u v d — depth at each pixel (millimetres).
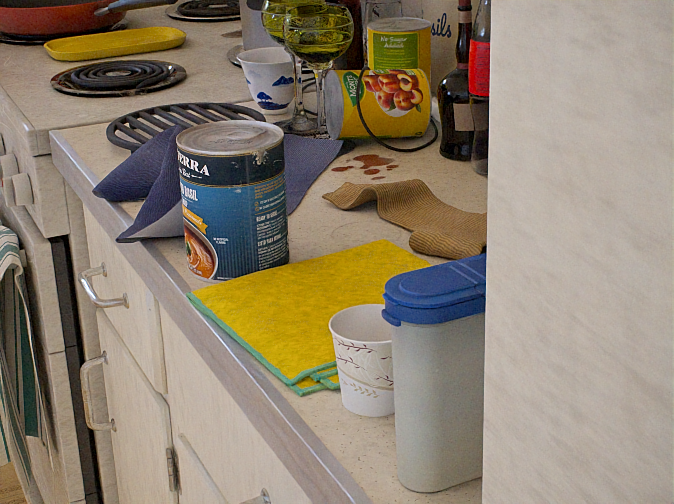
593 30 338
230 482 1000
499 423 435
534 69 369
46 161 1392
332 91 1271
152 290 1032
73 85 1598
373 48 1374
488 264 420
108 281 1331
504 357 422
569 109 356
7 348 1616
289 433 750
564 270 375
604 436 372
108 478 1574
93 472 1576
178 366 1095
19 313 1585
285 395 782
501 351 423
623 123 333
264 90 1382
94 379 1516
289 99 1400
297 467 748
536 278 392
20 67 1679
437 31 1442
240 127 980
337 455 712
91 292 1268
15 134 1453
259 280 933
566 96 356
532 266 392
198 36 1833
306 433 736
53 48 1753
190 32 1863
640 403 351
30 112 1454
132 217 1102
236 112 1384
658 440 346
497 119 395
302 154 1251
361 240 1031
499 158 399
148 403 1254
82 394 1438
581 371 377
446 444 661
